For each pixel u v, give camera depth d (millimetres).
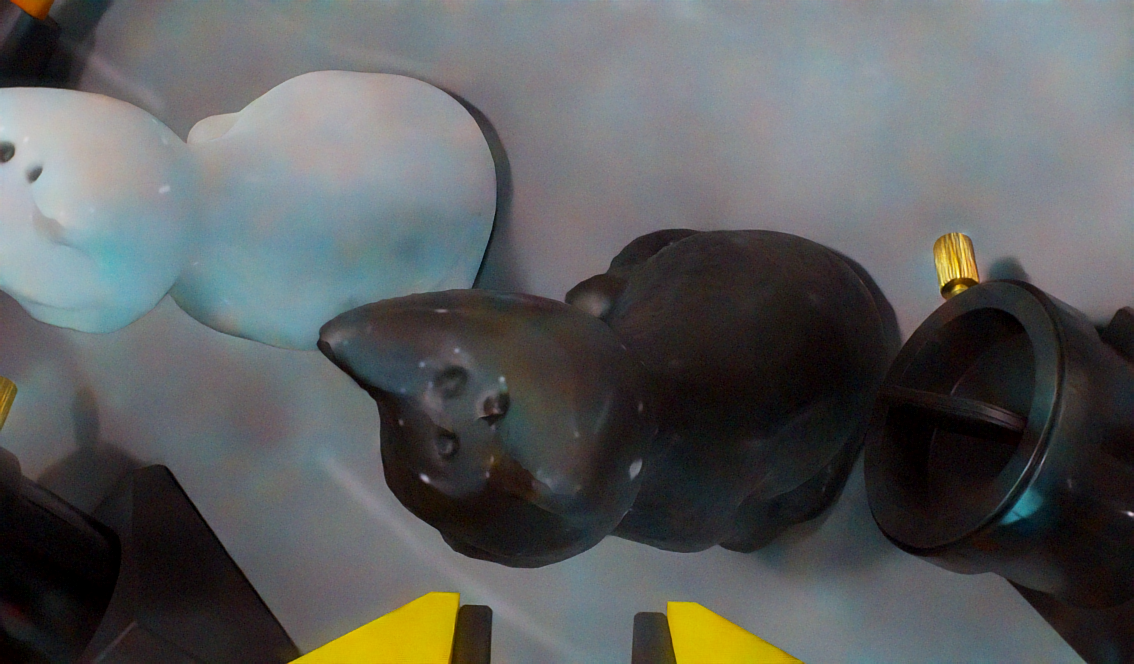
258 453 362
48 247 252
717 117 328
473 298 236
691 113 329
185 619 338
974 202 312
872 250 319
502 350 230
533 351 229
